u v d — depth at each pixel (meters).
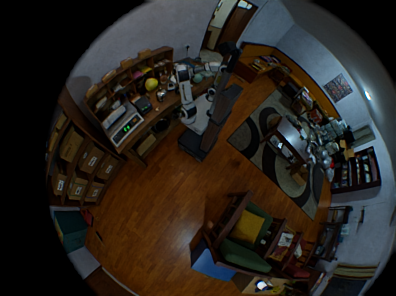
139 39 0.334
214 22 1.466
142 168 1.333
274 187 2.047
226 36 1.977
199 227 1.440
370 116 1.917
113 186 1.081
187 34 0.723
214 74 1.128
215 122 0.867
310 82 3.261
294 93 2.932
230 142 1.920
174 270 1.102
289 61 3.042
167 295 0.842
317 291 0.980
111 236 0.847
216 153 1.793
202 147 1.374
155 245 1.133
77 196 0.403
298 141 1.798
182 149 1.567
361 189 1.884
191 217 1.439
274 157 2.206
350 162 2.787
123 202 1.106
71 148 0.249
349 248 1.239
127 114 0.653
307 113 3.530
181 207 1.425
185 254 1.253
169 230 1.279
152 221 1.221
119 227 0.970
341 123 2.615
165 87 0.932
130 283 0.636
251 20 0.903
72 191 0.311
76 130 0.265
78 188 0.418
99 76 0.287
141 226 1.135
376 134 1.660
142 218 1.174
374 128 1.783
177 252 1.222
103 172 0.848
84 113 0.368
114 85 0.515
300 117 3.144
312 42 1.644
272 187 2.029
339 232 1.691
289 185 2.197
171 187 1.439
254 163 1.993
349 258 1.014
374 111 1.167
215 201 1.614
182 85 0.555
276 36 1.997
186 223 1.392
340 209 2.337
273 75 3.193
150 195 1.301
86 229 0.530
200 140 1.485
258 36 1.647
